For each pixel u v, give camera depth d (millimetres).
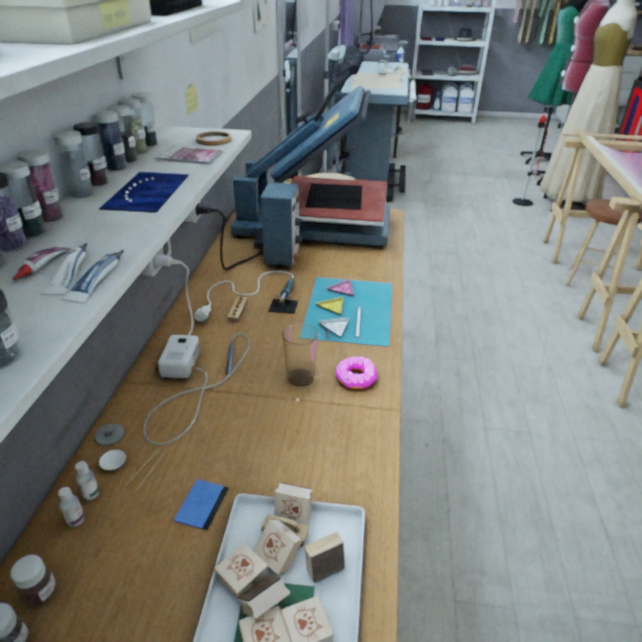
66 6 637
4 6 646
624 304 3254
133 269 816
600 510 2054
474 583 1811
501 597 1773
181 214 989
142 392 1317
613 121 3975
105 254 848
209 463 1141
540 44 6302
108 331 1268
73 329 683
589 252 3807
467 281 3450
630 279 3502
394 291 1721
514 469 2210
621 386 2517
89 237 896
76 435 1169
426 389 2602
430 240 3925
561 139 4189
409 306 3200
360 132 4371
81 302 733
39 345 655
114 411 1263
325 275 1798
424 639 1662
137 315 1415
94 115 1103
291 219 1709
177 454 1159
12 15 651
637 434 2380
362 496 1078
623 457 2271
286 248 1767
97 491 1064
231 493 1079
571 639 1668
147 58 1341
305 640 818
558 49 4816
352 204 1952
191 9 1038
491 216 4293
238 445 1183
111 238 894
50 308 722
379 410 1278
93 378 1219
